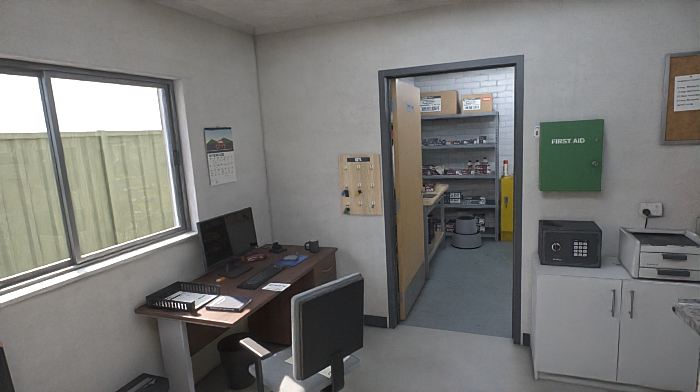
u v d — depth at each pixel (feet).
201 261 9.427
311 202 11.565
